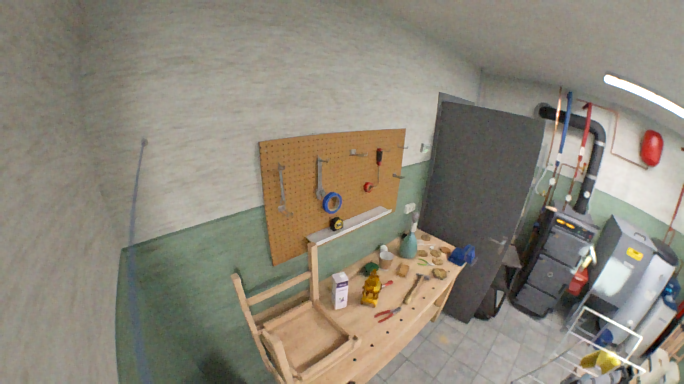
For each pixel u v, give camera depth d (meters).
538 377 1.227
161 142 0.619
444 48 1.492
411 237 1.620
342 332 1.045
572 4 0.366
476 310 1.974
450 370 1.525
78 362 0.150
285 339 1.006
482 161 1.564
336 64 0.961
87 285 0.289
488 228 1.641
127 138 0.532
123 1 0.332
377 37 1.047
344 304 1.230
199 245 0.832
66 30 0.192
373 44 1.049
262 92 0.798
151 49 0.478
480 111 1.467
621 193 1.317
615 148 1.294
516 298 2.009
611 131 1.290
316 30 0.827
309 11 0.768
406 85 1.337
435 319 1.996
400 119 1.411
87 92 0.383
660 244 0.775
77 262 0.276
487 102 2.412
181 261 0.794
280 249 1.101
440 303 1.911
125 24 0.379
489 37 1.095
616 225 1.202
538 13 0.567
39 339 0.088
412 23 1.171
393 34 1.109
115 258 0.516
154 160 0.621
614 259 1.114
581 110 1.527
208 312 0.949
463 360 1.594
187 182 0.728
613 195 1.408
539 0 0.468
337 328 1.075
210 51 0.611
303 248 1.204
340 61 0.967
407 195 1.801
